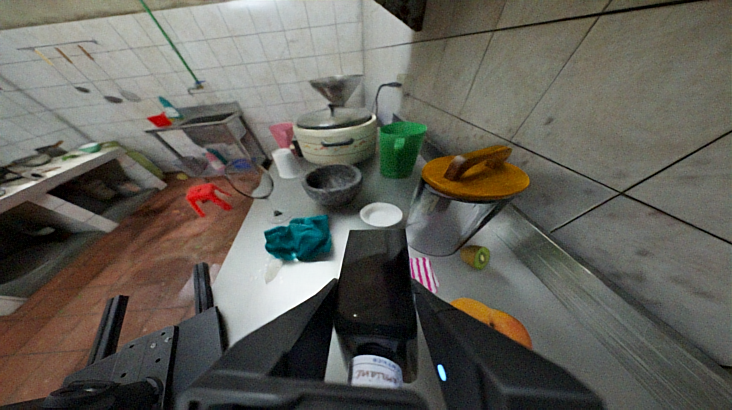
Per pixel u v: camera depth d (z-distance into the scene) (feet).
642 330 0.688
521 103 1.075
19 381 2.768
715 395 0.560
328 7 4.392
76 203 5.391
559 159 0.933
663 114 0.617
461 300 0.863
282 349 0.195
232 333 0.984
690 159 0.582
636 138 0.681
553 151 0.953
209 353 0.861
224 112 6.182
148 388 0.729
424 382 0.777
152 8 4.239
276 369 0.178
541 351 0.820
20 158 4.974
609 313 0.774
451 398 0.228
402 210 1.609
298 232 1.356
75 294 3.831
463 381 0.194
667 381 0.649
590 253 0.873
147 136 6.786
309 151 2.147
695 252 0.601
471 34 1.359
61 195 5.243
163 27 4.500
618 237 0.771
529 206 1.131
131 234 5.146
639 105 0.662
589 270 0.824
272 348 0.197
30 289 3.913
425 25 1.911
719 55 0.513
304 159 2.602
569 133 0.875
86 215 4.878
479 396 0.167
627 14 0.654
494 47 1.184
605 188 0.785
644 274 0.717
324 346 0.296
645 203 0.692
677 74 0.580
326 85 3.273
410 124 1.787
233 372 0.168
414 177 1.995
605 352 0.799
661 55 0.602
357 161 2.223
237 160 6.987
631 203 0.720
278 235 1.303
